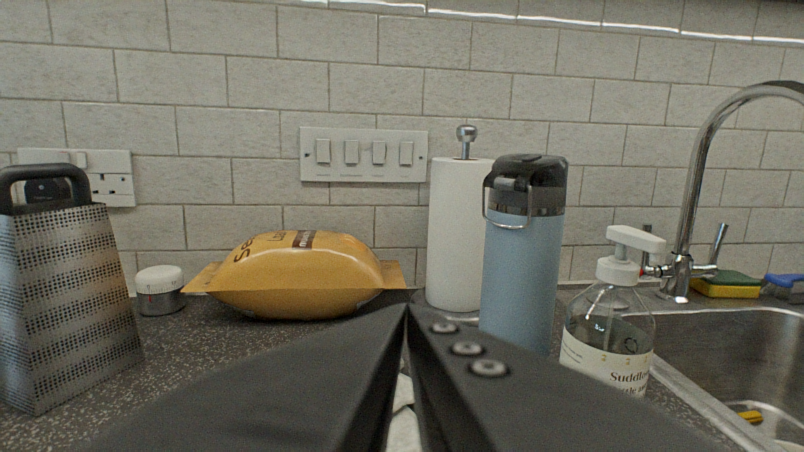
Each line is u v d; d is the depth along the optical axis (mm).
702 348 688
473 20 648
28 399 386
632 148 741
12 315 379
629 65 706
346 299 571
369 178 666
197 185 634
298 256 555
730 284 723
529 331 420
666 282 708
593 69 697
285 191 658
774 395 699
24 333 375
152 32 580
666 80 723
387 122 660
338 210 678
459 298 605
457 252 591
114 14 568
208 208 644
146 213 631
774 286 751
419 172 678
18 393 391
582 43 684
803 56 757
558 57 683
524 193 392
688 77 729
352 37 624
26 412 390
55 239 393
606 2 676
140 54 583
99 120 593
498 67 670
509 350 61
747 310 691
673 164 762
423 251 719
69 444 355
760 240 833
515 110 690
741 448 379
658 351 674
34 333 380
